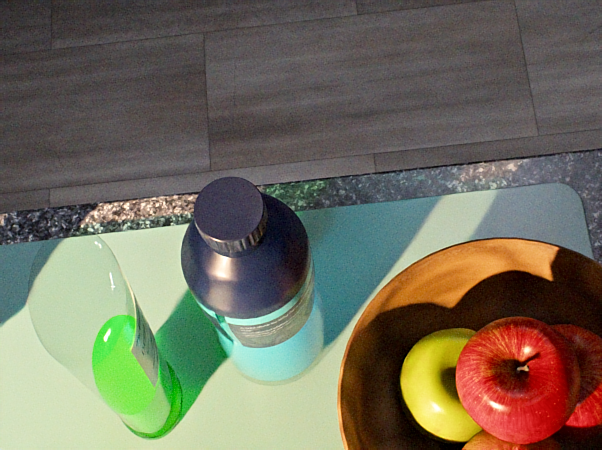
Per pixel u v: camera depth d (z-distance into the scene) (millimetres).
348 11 2305
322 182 924
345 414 761
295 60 2270
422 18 2284
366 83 2235
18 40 2343
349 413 769
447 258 803
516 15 2269
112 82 2285
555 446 745
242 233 657
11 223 933
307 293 737
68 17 2356
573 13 2260
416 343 790
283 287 701
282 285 700
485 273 822
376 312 792
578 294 812
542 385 688
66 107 2270
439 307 833
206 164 2194
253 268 685
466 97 2205
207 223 662
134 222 924
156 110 2251
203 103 2248
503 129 2171
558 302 826
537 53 2230
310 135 2200
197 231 697
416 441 814
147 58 2300
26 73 2310
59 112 2267
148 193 2179
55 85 2293
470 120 2184
